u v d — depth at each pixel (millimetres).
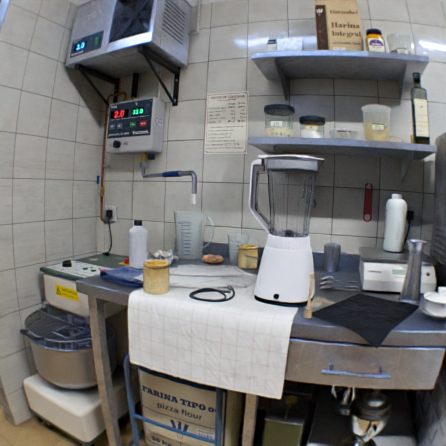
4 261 1211
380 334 667
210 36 1518
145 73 1659
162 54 1372
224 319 798
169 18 1320
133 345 894
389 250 1156
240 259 1306
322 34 1184
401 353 657
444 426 677
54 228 1511
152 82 1645
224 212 1545
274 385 754
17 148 1245
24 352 1286
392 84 1239
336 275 1212
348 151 1214
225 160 1529
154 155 1598
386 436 873
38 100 1319
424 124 1009
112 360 1279
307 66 1217
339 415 1051
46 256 1462
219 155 1538
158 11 1228
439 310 678
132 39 1251
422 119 1010
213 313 813
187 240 1424
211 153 1547
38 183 1391
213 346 806
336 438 912
